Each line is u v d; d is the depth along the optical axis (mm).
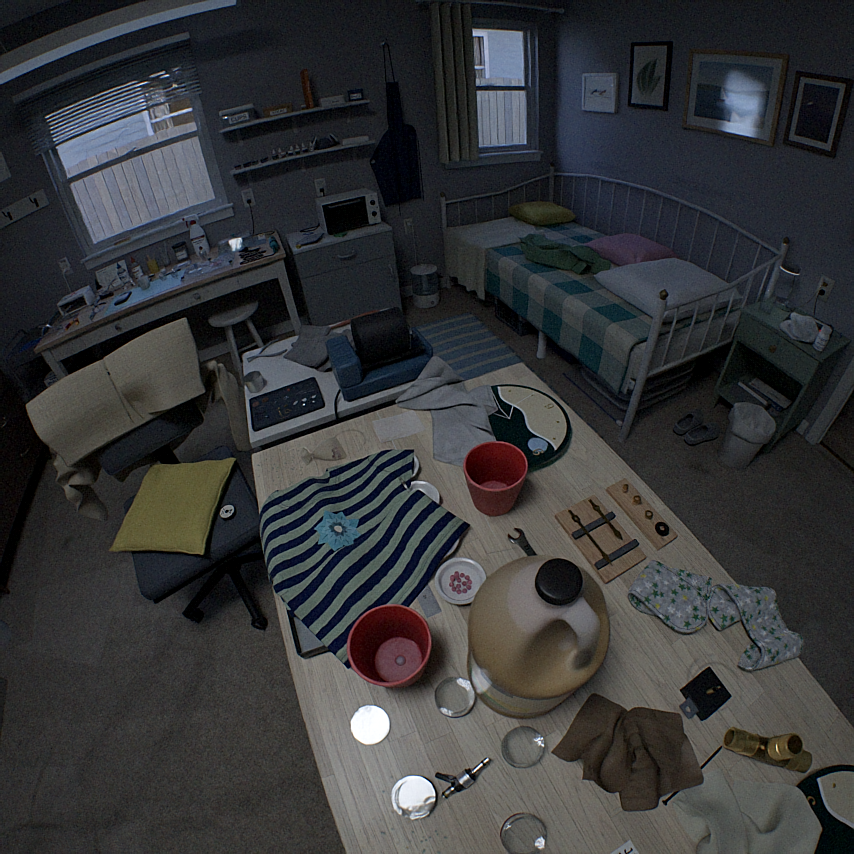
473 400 858
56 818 737
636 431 1835
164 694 1114
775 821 269
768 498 1448
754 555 1278
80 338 1731
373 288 2464
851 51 764
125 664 1186
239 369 2348
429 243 2881
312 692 503
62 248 1842
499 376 990
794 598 1115
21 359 1733
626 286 1695
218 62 1622
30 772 829
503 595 356
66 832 711
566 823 349
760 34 1040
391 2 1712
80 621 1306
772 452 1626
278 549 656
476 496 664
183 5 1013
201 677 1168
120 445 1107
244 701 1112
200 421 1261
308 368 1097
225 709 1090
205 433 2125
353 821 373
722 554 1311
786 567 1209
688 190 1846
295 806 873
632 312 1686
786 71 1033
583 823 345
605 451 781
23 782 797
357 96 1941
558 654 350
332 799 394
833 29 773
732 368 1754
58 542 1614
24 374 2132
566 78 2232
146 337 1043
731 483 1539
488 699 435
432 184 2595
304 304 2628
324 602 587
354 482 782
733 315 1675
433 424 861
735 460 1565
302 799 890
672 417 1877
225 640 1273
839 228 1165
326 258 2225
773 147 1285
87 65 1288
